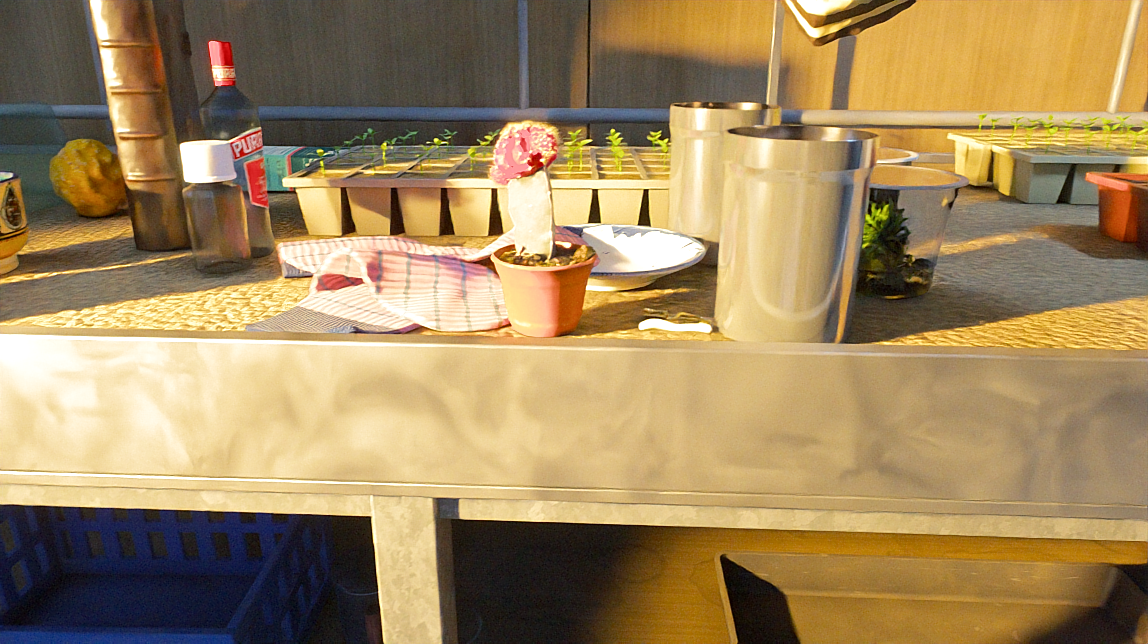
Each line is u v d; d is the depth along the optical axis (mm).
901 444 391
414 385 395
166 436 413
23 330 403
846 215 391
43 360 401
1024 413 382
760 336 414
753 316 414
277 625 884
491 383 392
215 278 540
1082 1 1046
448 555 495
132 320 456
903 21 1066
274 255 599
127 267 567
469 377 392
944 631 1001
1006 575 1050
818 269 396
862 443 392
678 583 1094
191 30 1119
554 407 395
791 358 379
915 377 379
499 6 1087
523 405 395
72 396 407
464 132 1148
